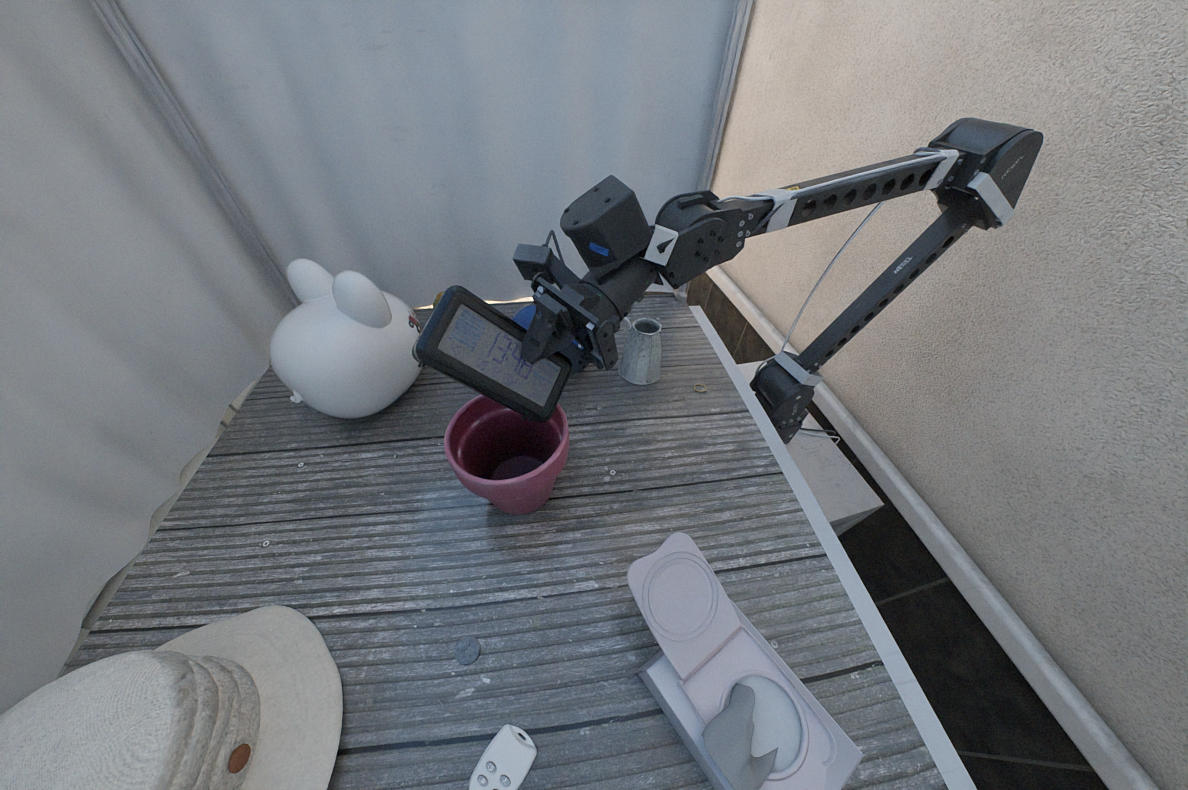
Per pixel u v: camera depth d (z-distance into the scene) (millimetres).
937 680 652
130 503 404
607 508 461
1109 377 401
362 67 468
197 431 494
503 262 724
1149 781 375
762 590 392
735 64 496
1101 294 399
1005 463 524
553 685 329
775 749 259
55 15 334
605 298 345
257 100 475
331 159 549
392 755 287
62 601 330
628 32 473
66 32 344
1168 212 338
